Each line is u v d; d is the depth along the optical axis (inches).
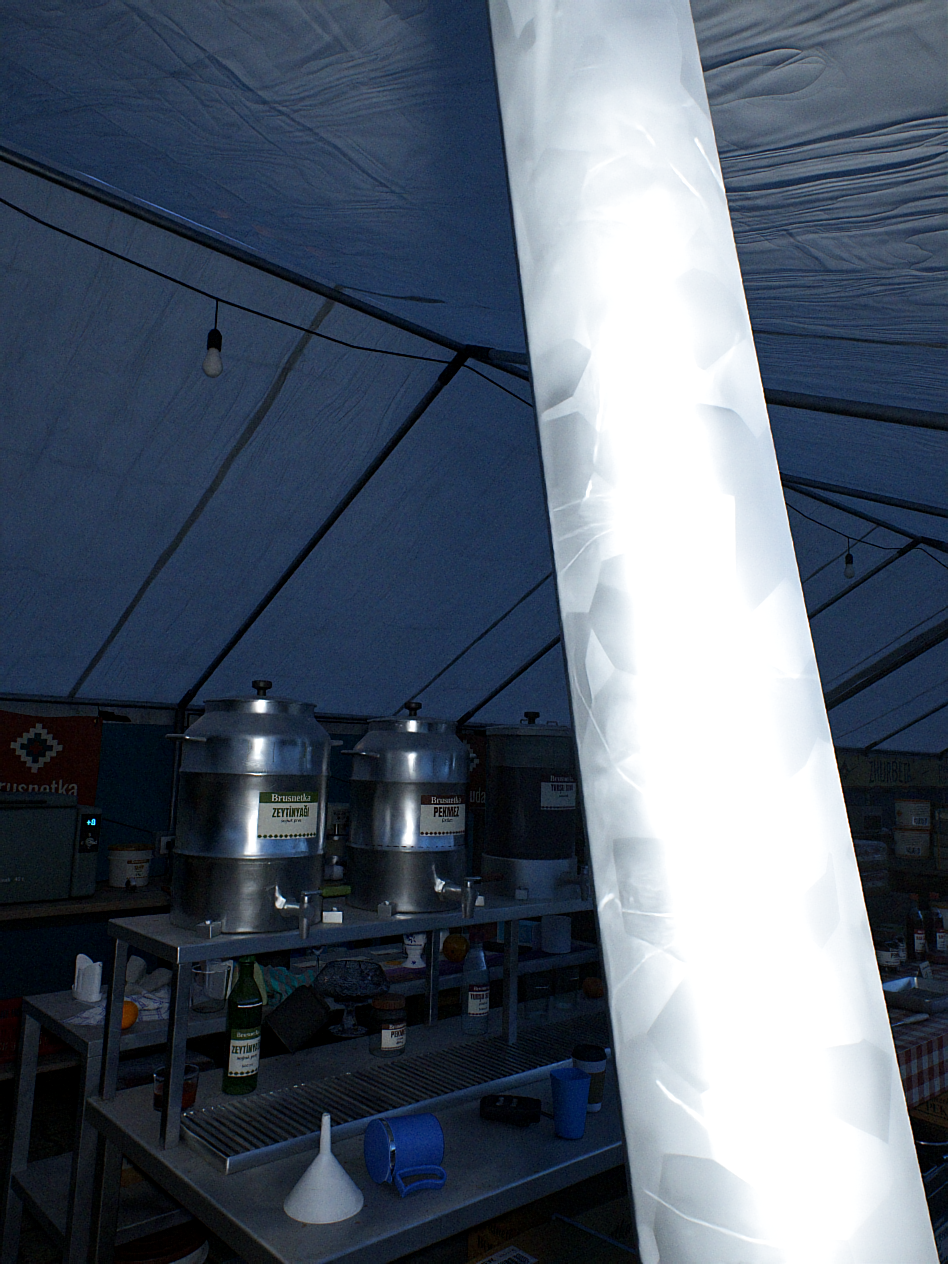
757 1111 4.76
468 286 81.69
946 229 42.57
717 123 38.41
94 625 164.25
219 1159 56.50
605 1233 81.72
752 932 4.98
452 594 190.50
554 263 6.44
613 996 5.47
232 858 65.49
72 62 60.54
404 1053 79.52
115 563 151.50
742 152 40.21
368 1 38.53
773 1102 4.76
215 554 159.01
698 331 6.01
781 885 5.04
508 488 167.05
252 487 147.89
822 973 4.96
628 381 5.93
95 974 81.91
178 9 46.37
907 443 101.62
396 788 76.81
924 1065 93.00
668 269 6.09
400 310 126.89
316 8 40.85
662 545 5.61
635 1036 5.25
